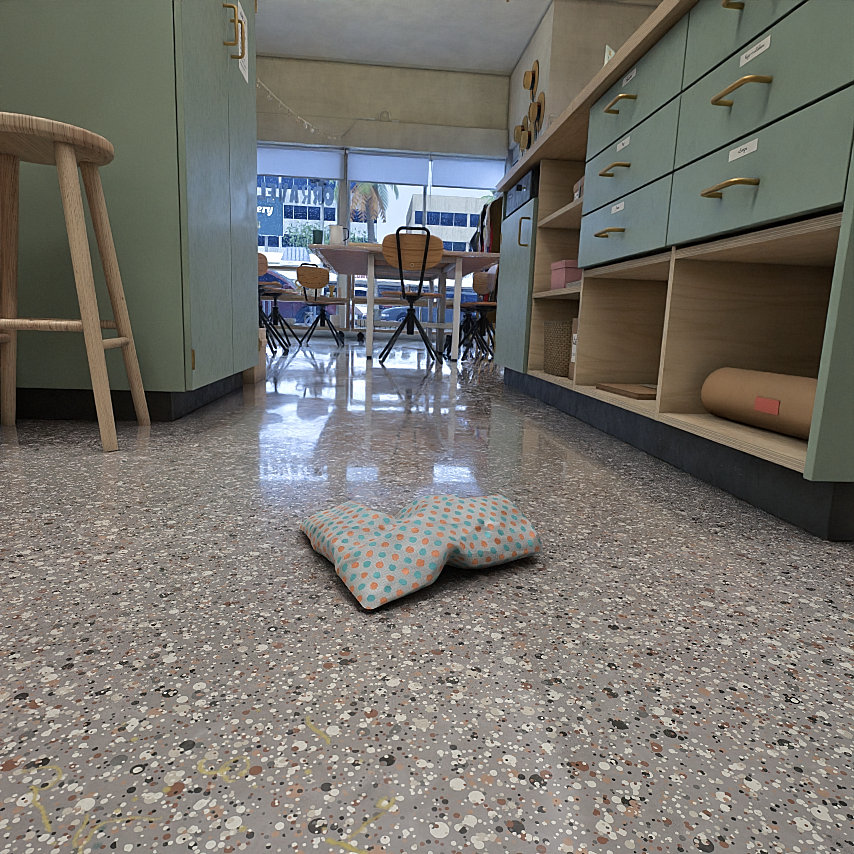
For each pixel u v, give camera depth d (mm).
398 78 8273
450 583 652
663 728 428
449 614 583
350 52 7853
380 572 605
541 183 2225
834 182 767
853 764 400
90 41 1360
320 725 417
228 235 1847
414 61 8050
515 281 2508
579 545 781
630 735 420
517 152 8216
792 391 989
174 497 916
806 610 621
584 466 1225
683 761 396
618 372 1800
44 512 827
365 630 547
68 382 1485
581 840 332
